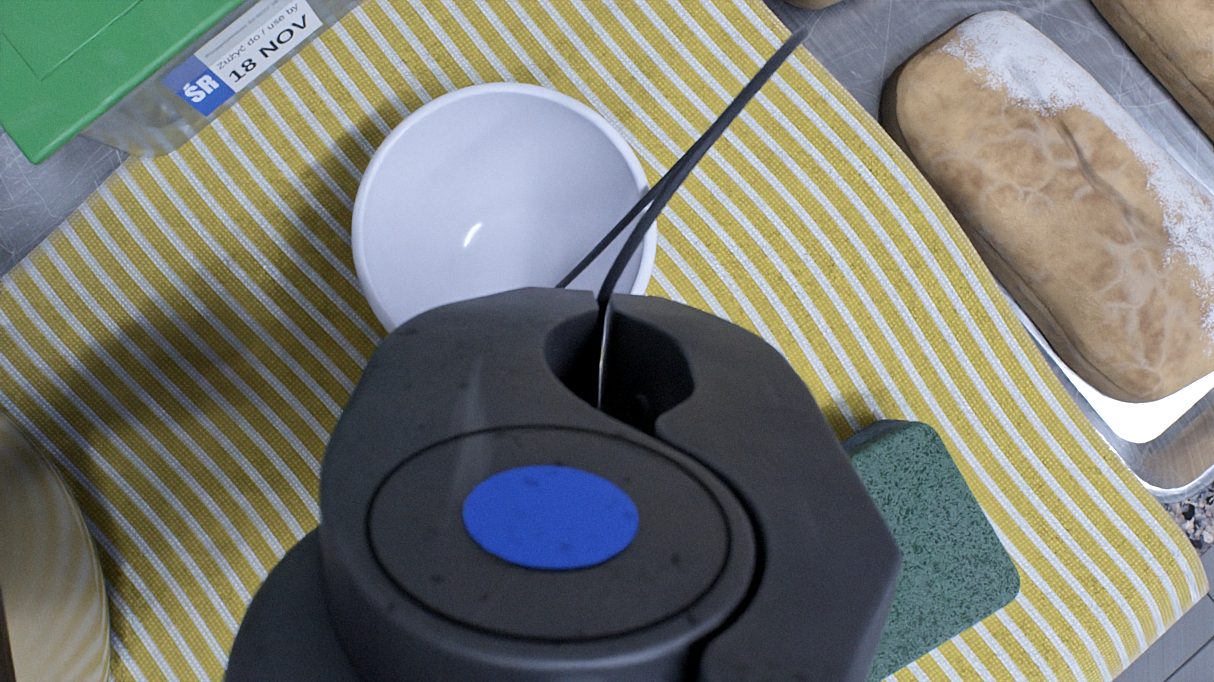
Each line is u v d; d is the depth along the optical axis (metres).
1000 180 0.306
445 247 0.295
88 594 0.272
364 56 0.309
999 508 0.304
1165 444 0.323
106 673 0.279
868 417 0.305
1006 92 0.309
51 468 0.281
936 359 0.307
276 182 0.307
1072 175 0.304
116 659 0.296
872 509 0.096
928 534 0.271
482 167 0.287
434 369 0.119
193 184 0.306
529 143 0.278
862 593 0.083
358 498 0.089
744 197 0.309
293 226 0.306
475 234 0.300
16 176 0.306
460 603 0.076
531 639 0.073
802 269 0.308
